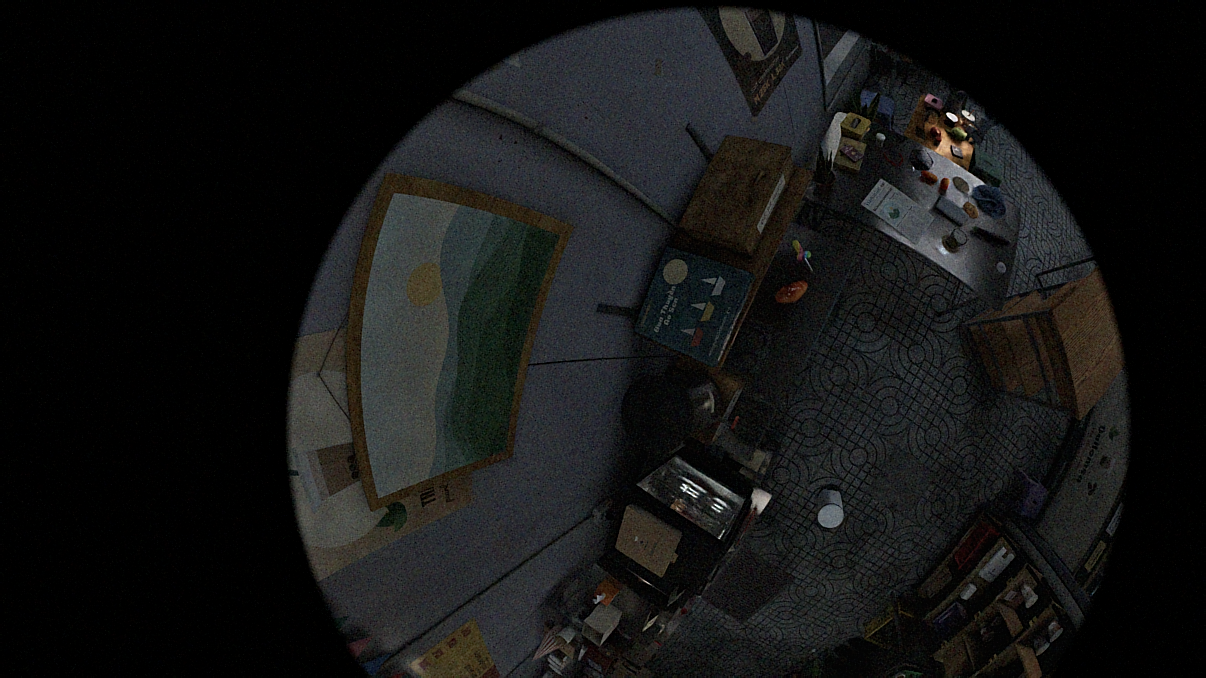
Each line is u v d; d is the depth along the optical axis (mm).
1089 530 603
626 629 1094
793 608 2309
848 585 2087
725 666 2819
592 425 891
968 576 1315
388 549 304
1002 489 1481
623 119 328
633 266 660
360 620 197
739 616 2519
